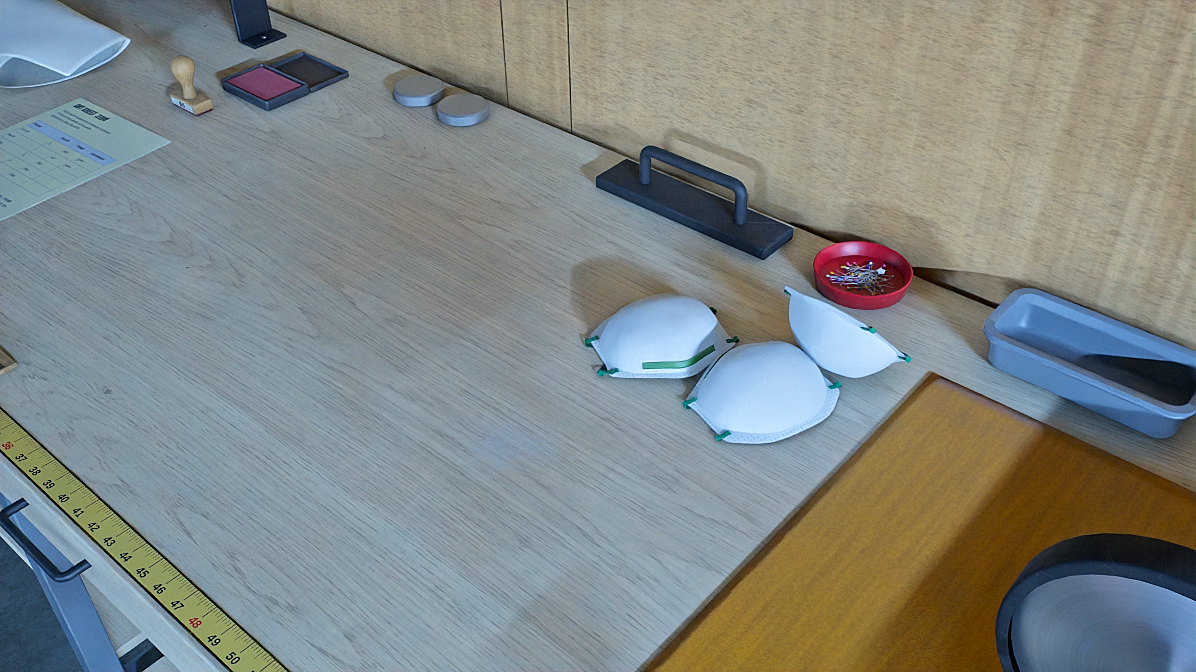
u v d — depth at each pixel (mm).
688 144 1371
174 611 879
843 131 1208
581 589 892
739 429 1024
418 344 1141
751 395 1019
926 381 1082
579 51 1419
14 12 1650
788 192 1301
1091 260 1087
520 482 986
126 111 1558
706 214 1297
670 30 1302
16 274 1249
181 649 882
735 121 1303
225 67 1665
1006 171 1102
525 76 1511
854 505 956
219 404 1073
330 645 854
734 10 1228
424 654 846
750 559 914
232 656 845
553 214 1332
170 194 1380
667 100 1359
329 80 1607
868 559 910
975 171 1125
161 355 1133
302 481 991
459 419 1051
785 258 1252
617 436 1030
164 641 1010
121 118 1540
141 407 1071
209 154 1458
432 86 1570
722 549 923
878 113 1168
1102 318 1085
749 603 877
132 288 1225
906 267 1203
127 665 1632
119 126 1522
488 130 1499
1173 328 1064
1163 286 1051
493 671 833
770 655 839
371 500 972
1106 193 1044
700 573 903
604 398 1072
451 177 1403
